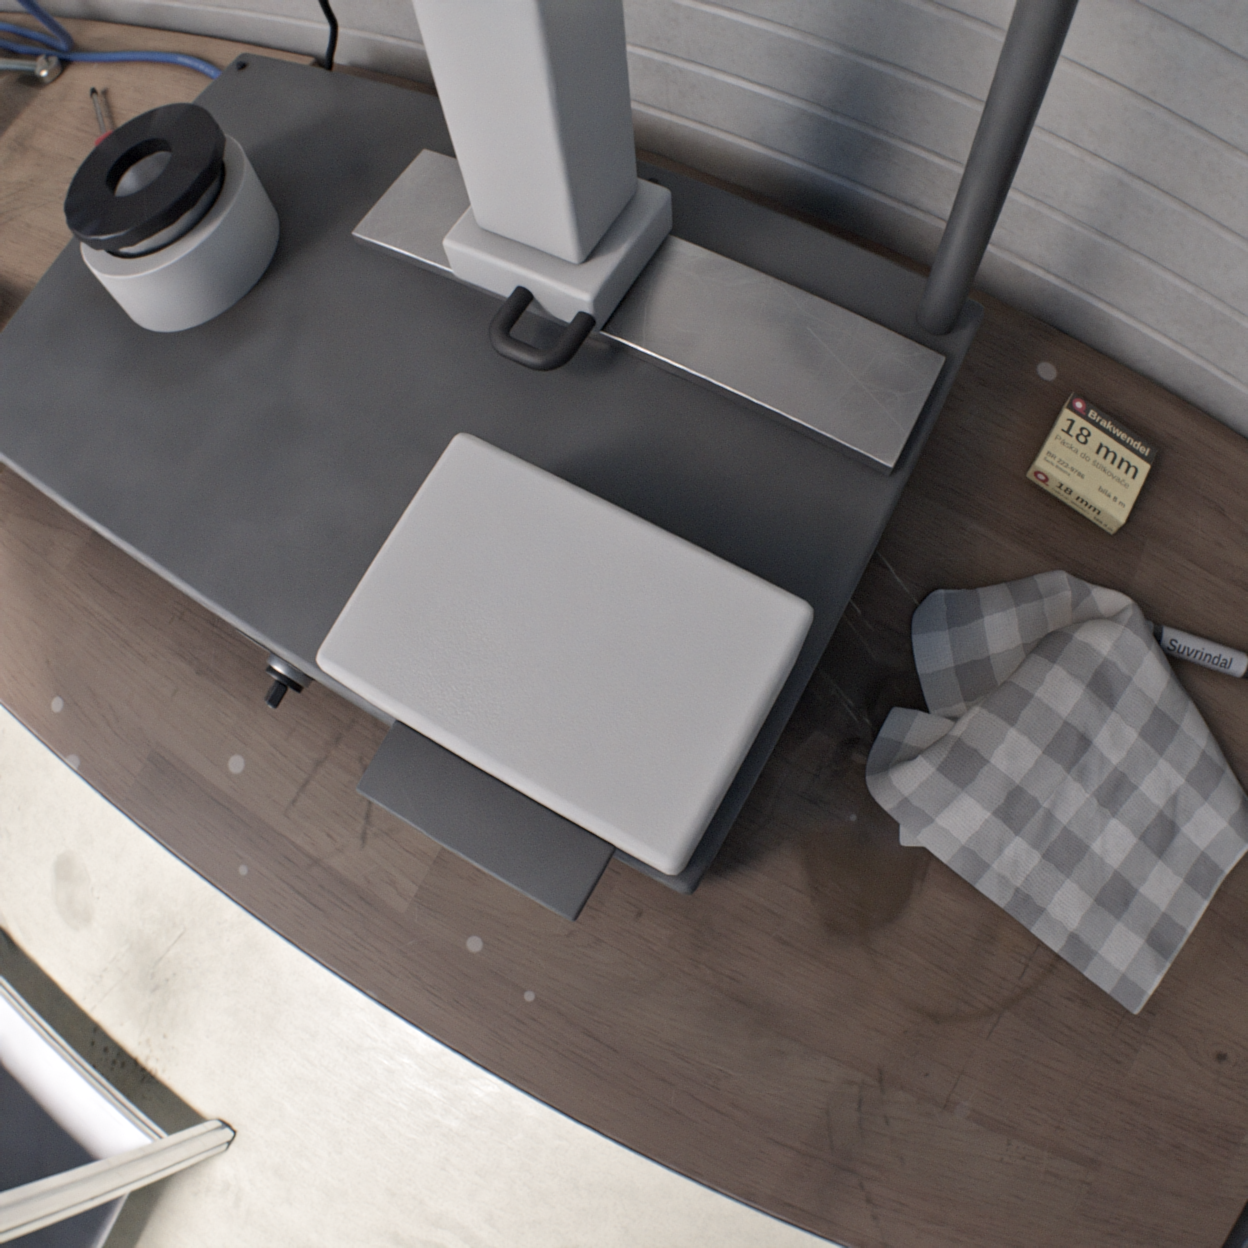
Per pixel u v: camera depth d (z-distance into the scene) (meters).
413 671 0.398
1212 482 0.608
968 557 0.598
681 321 0.525
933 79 0.517
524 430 0.522
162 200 0.467
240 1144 1.286
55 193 0.739
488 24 0.339
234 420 0.534
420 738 0.442
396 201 0.562
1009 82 0.340
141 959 1.376
